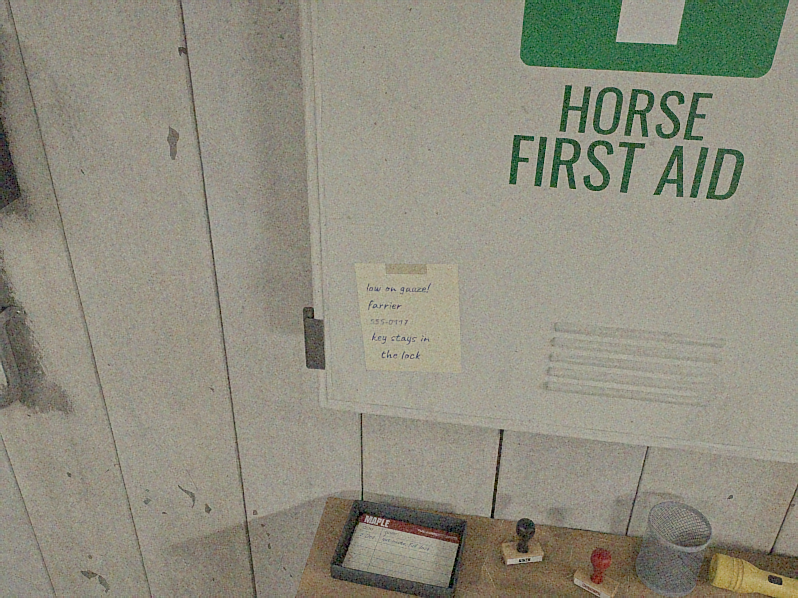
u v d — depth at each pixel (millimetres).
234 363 1060
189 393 1104
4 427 1205
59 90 888
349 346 738
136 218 963
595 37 555
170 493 1223
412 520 1113
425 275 682
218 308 1019
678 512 1038
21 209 984
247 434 1127
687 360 682
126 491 1245
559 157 606
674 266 639
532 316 687
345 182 648
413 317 708
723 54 547
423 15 567
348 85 604
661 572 1044
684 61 554
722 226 614
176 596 1365
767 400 693
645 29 547
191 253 977
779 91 555
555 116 590
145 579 1356
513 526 1115
